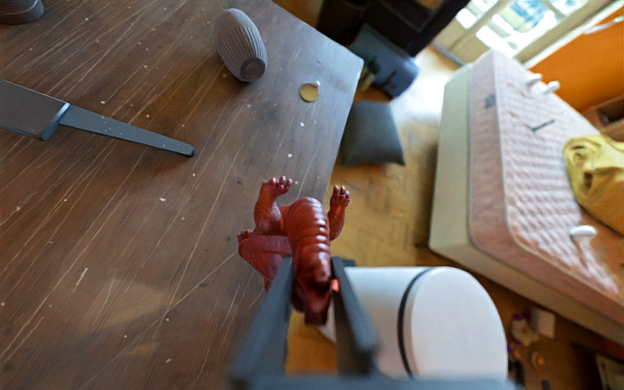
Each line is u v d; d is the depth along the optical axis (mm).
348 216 1174
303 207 129
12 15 199
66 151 190
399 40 1539
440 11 1334
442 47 2208
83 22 229
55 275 164
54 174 182
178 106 240
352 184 1253
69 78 208
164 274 189
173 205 208
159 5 271
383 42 1420
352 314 57
